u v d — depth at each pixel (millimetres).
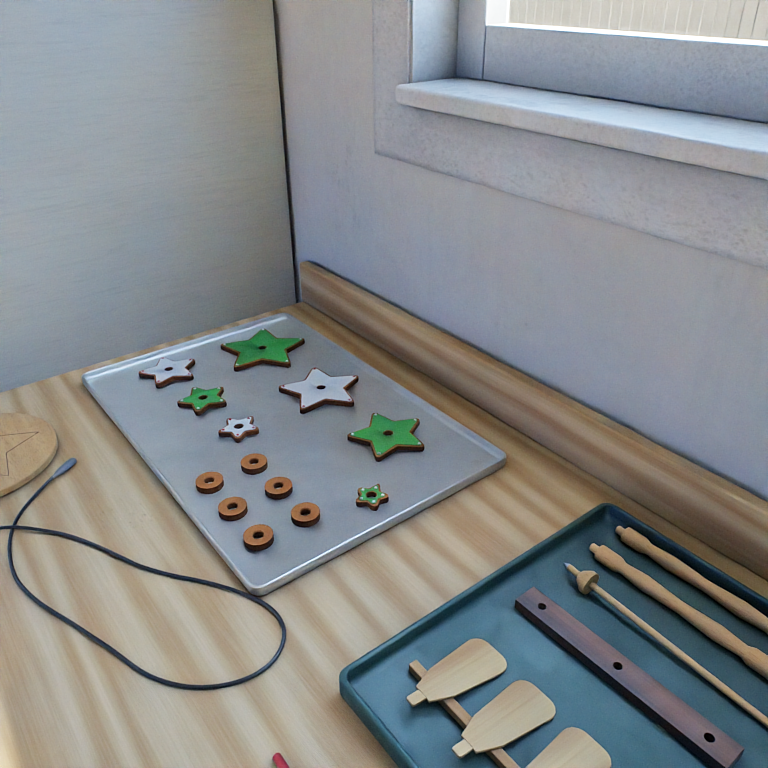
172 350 1052
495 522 734
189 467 813
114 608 640
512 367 888
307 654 596
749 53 621
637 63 706
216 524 730
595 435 774
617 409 775
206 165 1074
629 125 629
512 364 887
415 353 998
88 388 958
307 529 722
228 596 651
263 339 1071
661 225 654
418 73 870
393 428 863
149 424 890
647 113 677
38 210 955
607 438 762
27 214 949
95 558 695
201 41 998
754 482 670
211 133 1059
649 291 695
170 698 561
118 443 862
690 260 650
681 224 638
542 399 823
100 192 995
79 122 943
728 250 611
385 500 754
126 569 682
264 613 634
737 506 660
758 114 631
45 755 522
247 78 1060
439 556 693
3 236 942
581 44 749
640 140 620
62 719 546
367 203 1025
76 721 545
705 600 635
